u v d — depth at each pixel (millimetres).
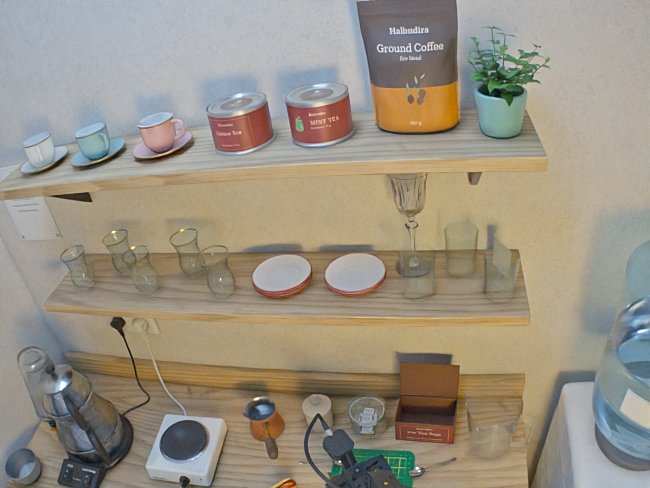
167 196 1036
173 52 849
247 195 1001
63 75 906
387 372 1225
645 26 667
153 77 884
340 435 942
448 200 929
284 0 767
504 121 687
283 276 972
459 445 1090
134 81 894
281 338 1219
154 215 1071
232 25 805
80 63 886
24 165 910
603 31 692
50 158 899
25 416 1258
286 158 746
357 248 1028
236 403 1286
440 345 1143
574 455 919
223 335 1252
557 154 834
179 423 1173
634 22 669
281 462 1123
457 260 958
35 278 1278
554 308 1027
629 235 892
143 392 1351
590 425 961
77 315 1330
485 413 1148
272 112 889
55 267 1233
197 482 1074
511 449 1053
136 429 1244
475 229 954
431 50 683
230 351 1283
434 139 732
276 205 1002
